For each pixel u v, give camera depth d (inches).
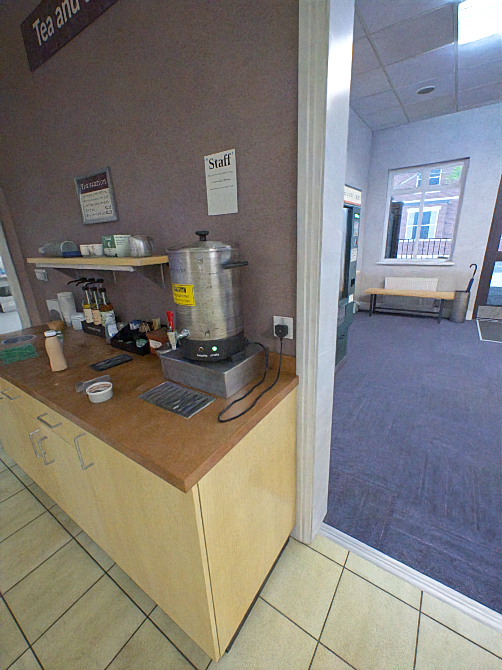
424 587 47.55
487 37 99.18
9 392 56.71
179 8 39.23
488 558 51.41
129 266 48.90
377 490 65.94
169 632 43.55
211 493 30.55
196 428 33.18
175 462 28.22
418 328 173.68
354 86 128.33
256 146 38.76
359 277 213.67
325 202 36.47
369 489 66.28
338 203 40.31
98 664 40.55
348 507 62.15
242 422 33.89
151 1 41.26
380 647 40.99
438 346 145.62
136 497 36.18
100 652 41.74
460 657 39.70
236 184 41.88
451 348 142.48
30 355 57.32
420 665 39.13
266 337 47.02
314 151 34.40
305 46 31.63
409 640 41.56
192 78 41.14
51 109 61.56
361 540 55.37
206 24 37.80
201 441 31.00
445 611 44.54
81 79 53.83
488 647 40.52
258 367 44.57
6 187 84.23
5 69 66.94
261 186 40.00
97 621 45.19
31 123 67.35
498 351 136.66
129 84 47.82
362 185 186.50
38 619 45.75
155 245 55.57
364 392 106.66
